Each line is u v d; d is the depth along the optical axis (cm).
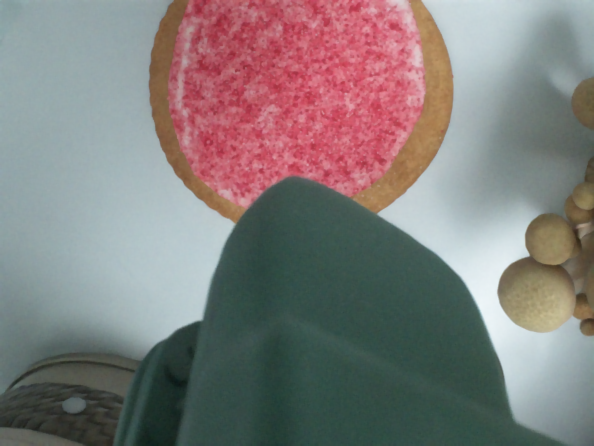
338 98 13.8
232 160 14.6
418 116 13.8
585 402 17.1
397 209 15.8
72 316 18.4
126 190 16.7
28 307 18.6
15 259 18.0
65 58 15.6
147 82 15.5
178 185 16.4
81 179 16.7
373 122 13.9
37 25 15.3
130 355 18.6
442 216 15.7
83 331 18.6
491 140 14.8
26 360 19.4
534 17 13.6
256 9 13.3
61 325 18.6
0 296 18.6
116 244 17.3
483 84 14.4
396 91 13.6
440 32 13.3
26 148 16.7
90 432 14.4
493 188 15.3
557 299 11.6
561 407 17.2
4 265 18.2
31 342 19.1
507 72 14.2
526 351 16.7
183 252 17.1
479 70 14.3
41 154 16.7
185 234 16.9
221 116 14.3
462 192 15.4
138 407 5.1
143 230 17.0
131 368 17.8
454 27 14.0
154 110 14.6
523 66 14.1
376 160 14.3
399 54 13.4
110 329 18.4
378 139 14.1
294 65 13.6
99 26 15.2
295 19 13.3
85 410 15.2
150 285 17.6
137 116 15.9
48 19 15.3
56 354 19.1
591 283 10.4
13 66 15.9
